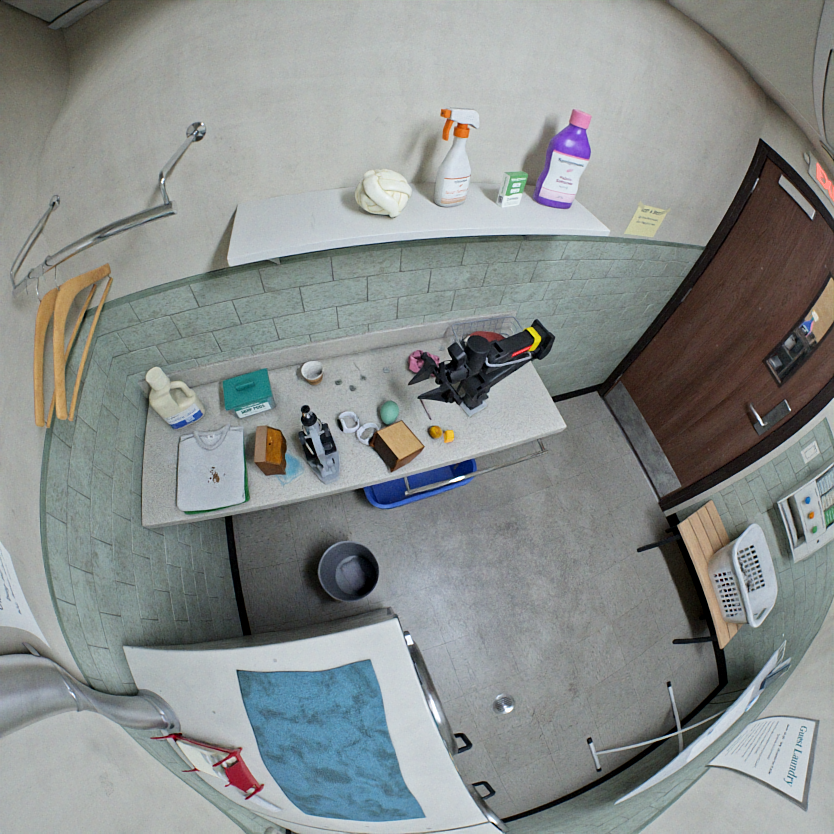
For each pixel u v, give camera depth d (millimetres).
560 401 2351
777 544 1064
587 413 2320
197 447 931
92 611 416
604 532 1844
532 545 1774
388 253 943
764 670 543
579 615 1560
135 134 410
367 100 576
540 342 1043
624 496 1987
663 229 1170
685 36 372
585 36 488
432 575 1639
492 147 750
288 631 1053
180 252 702
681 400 1730
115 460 768
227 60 385
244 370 1112
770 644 836
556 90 633
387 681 551
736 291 1247
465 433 1111
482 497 1908
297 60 450
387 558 1664
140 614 623
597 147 801
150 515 813
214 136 518
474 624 1512
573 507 1921
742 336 1271
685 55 468
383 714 503
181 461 891
